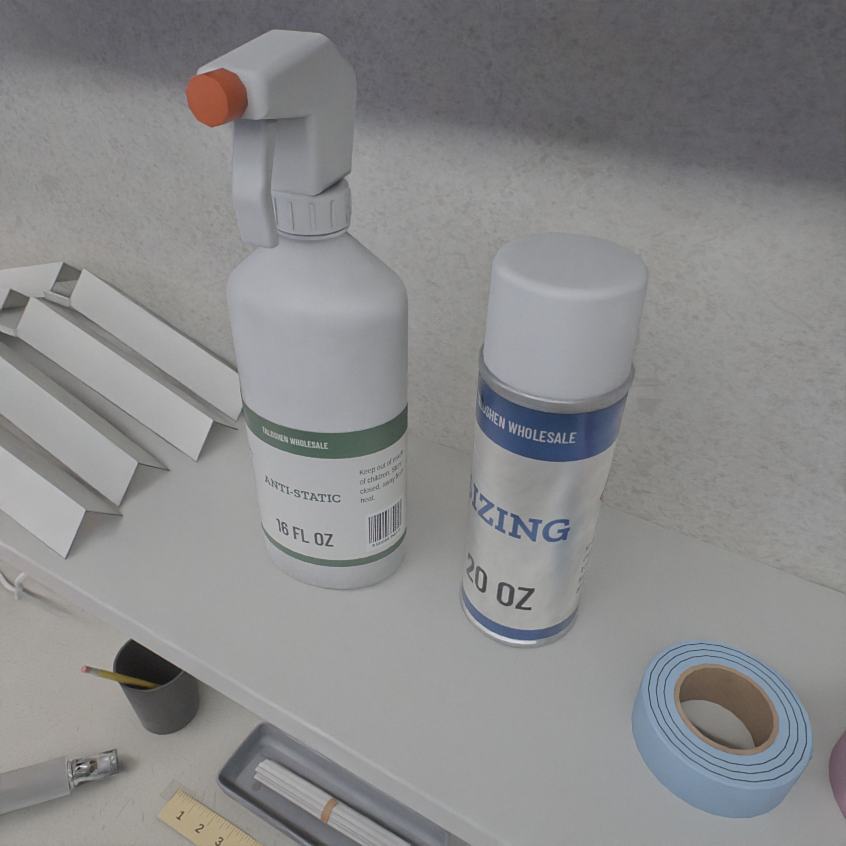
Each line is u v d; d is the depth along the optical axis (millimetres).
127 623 377
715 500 413
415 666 355
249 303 301
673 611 387
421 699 340
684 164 329
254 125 243
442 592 394
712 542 429
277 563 400
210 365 526
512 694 344
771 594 398
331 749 328
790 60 289
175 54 445
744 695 328
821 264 321
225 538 423
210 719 799
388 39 370
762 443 380
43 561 405
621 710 338
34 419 459
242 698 350
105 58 477
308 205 282
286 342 300
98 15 461
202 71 229
